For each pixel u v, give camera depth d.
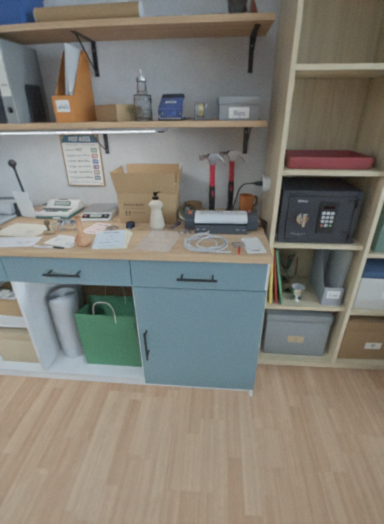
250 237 1.286
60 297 1.537
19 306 1.385
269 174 1.391
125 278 1.234
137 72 1.407
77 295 1.945
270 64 1.348
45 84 1.463
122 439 1.341
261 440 1.331
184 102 1.451
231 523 1.059
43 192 1.733
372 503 1.103
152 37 1.304
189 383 1.504
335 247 1.348
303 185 1.353
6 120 1.279
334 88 1.347
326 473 1.204
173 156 1.577
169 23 1.100
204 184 1.634
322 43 1.272
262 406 1.486
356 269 1.395
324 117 1.406
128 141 1.560
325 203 1.269
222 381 1.477
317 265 1.600
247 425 1.397
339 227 1.319
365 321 1.555
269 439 1.335
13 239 1.291
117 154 1.596
